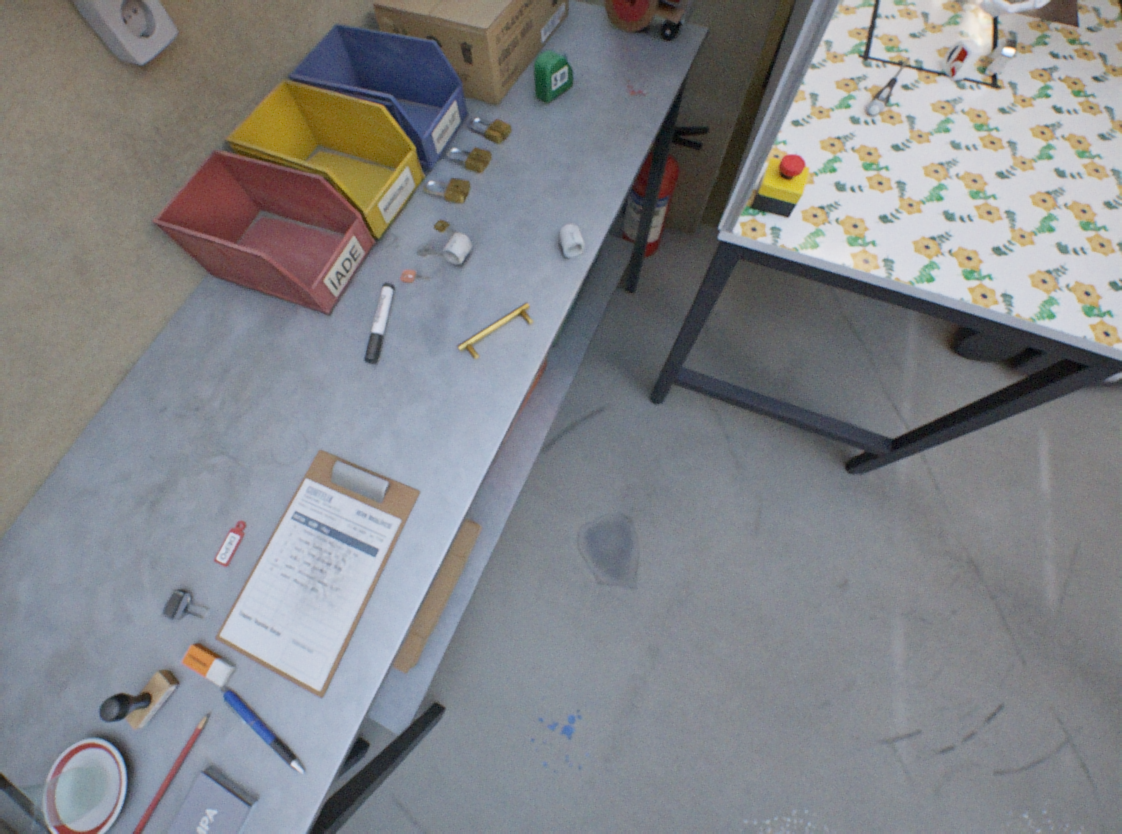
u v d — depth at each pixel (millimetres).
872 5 975
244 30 642
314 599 532
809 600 1263
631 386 1535
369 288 698
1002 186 769
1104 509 1294
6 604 553
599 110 813
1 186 471
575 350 1349
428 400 623
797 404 1476
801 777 1114
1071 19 929
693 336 1085
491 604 1312
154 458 616
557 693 1219
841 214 765
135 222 610
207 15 591
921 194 772
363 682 501
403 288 694
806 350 1545
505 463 1236
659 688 1208
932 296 709
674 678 1215
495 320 663
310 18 727
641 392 1525
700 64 1214
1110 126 810
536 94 830
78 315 588
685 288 1664
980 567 1263
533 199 744
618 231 1777
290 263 716
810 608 1256
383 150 748
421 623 1035
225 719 494
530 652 1260
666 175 1389
